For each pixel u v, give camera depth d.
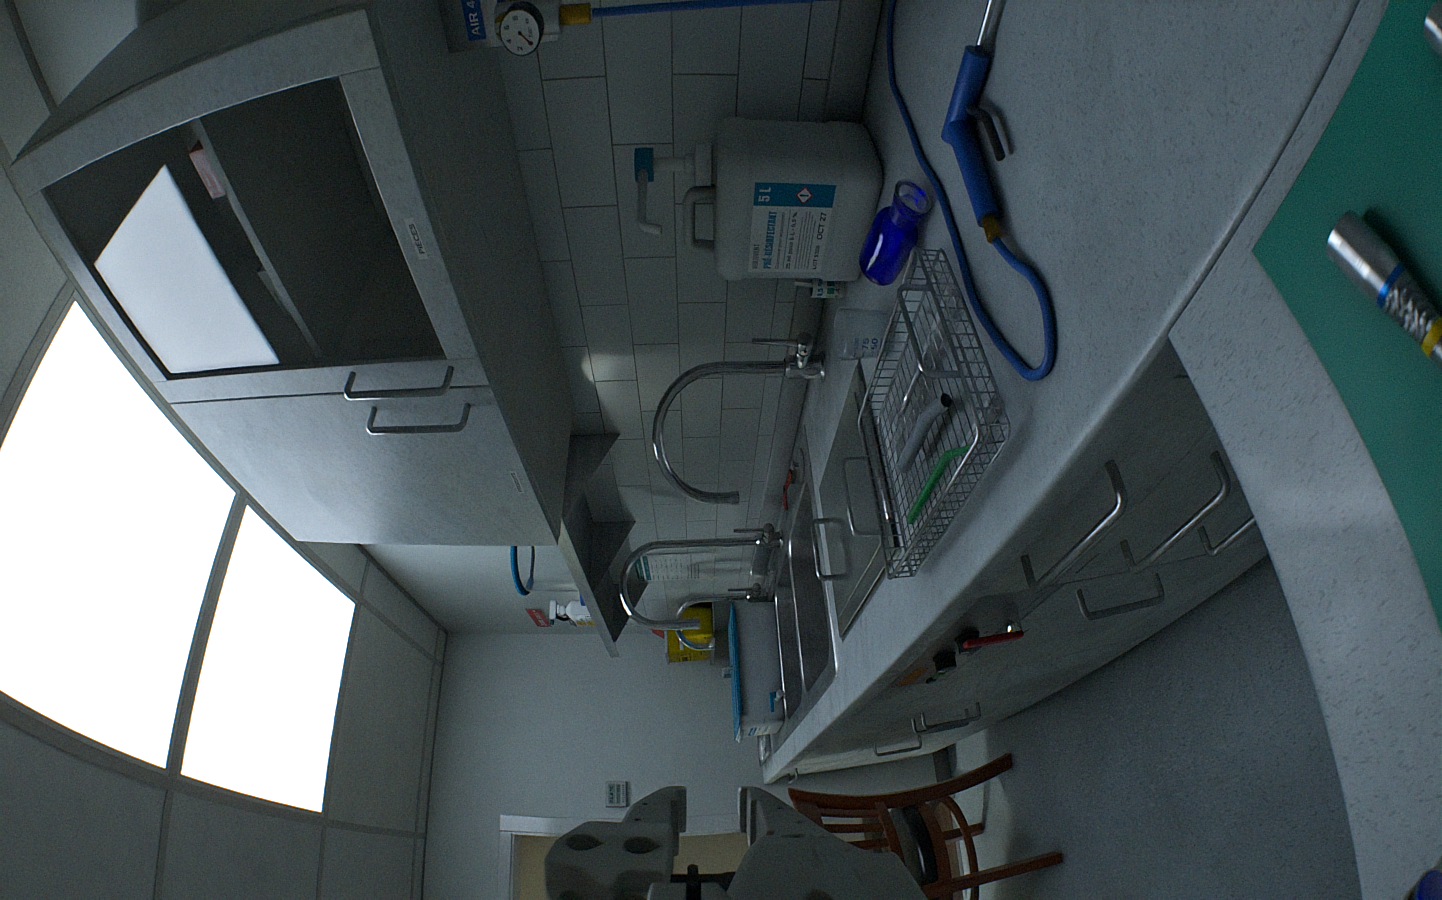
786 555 1.584
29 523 0.488
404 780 1.837
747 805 0.140
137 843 0.612
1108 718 1.274
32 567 0.486
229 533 1.071
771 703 1.597
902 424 0.662
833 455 0.998
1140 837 1.083
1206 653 0.959
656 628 1.457
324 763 1.358
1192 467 0.436
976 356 0.460
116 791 0.595
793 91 0.767
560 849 0.076
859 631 0.865
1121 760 1.201
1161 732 1.070
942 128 0.527
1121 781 1.190
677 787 0.144
